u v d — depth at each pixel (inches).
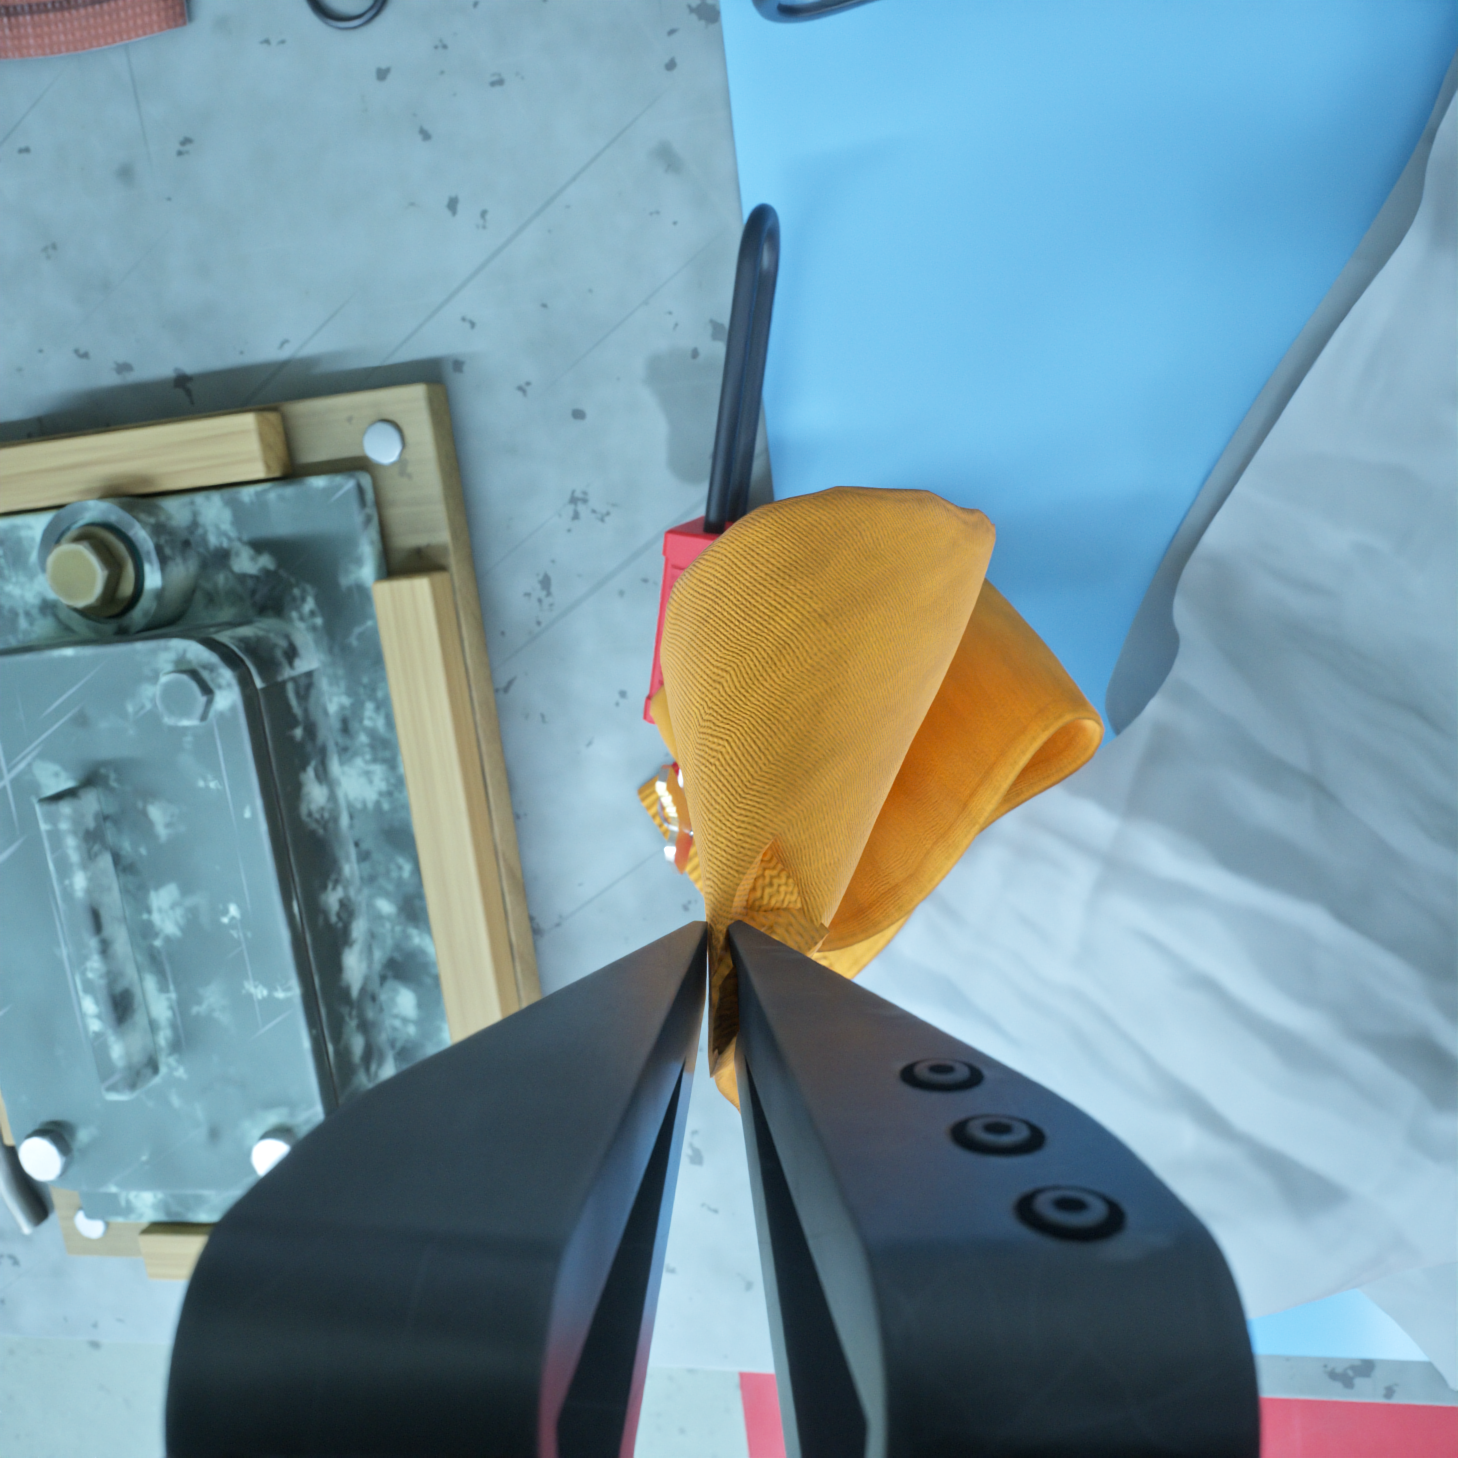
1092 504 10.93
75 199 12.33
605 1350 4.08
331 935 11.85
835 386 11.17
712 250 11.18
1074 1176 3.06
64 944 11.71
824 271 10.98
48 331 12.70
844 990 4.55
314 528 11.70
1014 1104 3.50
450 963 12.21
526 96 11.23
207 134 11.91
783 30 10.63
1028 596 11.21
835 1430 3.89
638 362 11.53
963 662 9.82
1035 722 9.02
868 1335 2.74
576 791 12.57
